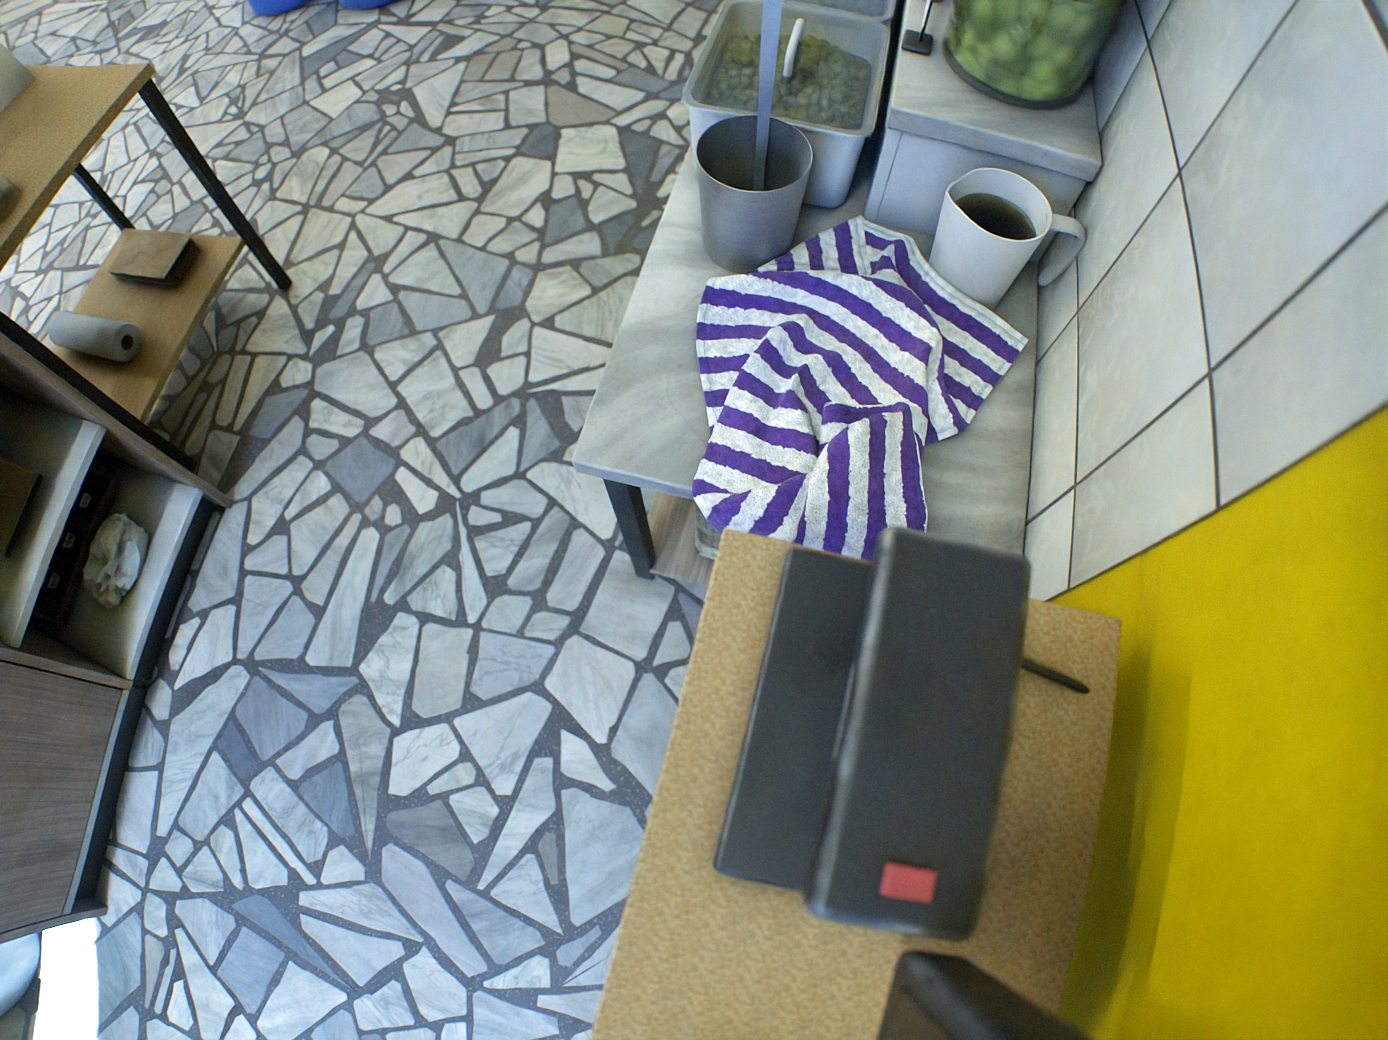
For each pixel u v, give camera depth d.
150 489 1.104
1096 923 0.367
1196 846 0.304
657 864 0.356
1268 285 0.343
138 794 1.003
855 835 0.286
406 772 1.049
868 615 0.326
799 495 0.659
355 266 1.412
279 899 0.960
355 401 1.290
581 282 1.390
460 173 1.509
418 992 0.920
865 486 0.657
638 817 1.035
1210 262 0.414
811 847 0.349
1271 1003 0.211
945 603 0.323
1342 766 0.223
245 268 1.419
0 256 0.690
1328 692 0.245
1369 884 0.189
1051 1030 0.167
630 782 1.054
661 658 1.124
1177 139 0.475
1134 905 0.337
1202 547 0.379
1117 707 0.432
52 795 0.802
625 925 0.343
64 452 0.845
